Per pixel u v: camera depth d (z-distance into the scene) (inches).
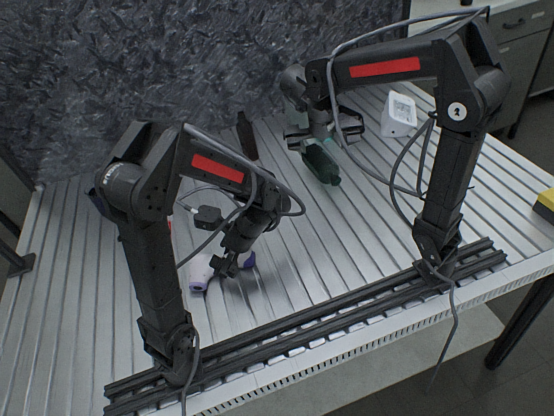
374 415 51.61
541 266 27.79
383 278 28.11
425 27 60.40
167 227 18.33
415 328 26.98
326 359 25.18
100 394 25.58
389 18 46.77
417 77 18.31
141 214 15.85
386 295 27.06
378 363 47.88
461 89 16.29
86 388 26.05
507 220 31.45
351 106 48.91
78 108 41.43
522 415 48.88
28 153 42.84
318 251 31.99
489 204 33.00
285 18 42.53
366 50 20.34
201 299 30.17
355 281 29.23
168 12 38.16
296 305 28.47
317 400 45.72
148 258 17.87
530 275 27.87
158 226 17.78
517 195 33.52
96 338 29.47
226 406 24.87
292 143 30.08
